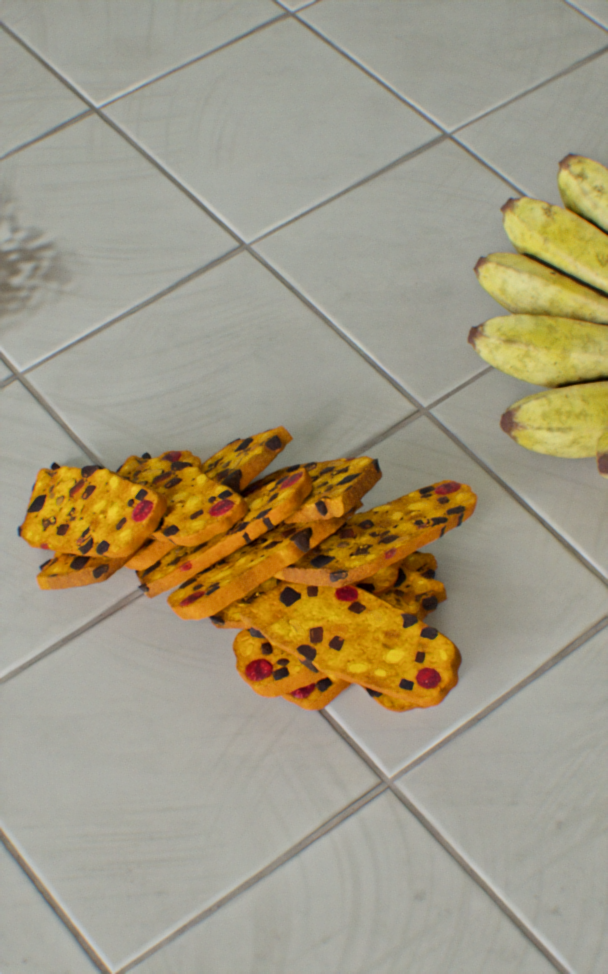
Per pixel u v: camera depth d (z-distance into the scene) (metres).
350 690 0.784
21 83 1.040
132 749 0.766
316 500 0.767
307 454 0.865
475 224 0.961
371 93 1.030
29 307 0.926
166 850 0.736
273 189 0.979
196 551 0.775
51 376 0.897
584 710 0.776
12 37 1.068
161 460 0.830
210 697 0.782
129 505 0.785
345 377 0.895
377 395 0.887
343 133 1.008
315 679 0.760
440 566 0.824
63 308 0.926
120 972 0.704
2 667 0.792
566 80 1.037
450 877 0.728
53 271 0.941
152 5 1.085
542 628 0.802
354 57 1.051
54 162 0.995
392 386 0.891
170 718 0.775
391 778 0.758
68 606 0.812
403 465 0.860
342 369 0.898
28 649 0.798
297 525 0.776
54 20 1.077
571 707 0.777
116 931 0.714
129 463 0.841
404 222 0.963
